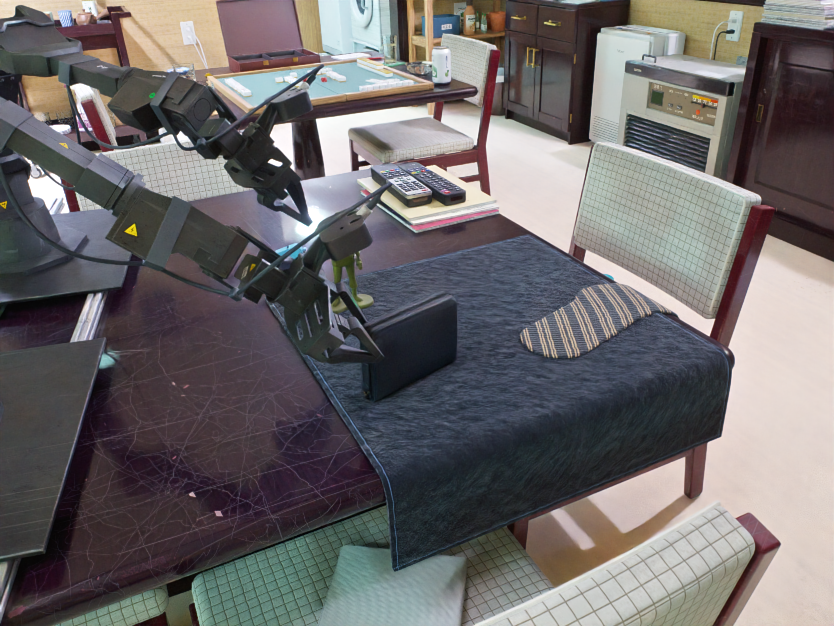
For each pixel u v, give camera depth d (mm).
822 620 1210
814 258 2450
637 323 968
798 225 2530
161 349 963
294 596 914
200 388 877
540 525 1422
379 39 5330
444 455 748
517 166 3482
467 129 4133
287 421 812
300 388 869
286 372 902
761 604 1242
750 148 2665
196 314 1047
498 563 952
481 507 787
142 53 3920
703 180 1260
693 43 3269
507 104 4216
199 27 3983
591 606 493
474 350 923
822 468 1536
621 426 840
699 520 556
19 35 921
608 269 2435
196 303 1078
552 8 3605
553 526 1419
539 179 3297
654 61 3029
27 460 728
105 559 643
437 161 2794
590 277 1096
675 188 1317
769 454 1581
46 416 794
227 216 1401
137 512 693
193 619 953
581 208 1551
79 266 1151
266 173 886
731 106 2681
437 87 2408
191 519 682
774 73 2497
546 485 822
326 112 2213
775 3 2413
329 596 894
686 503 1460
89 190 621
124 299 1099
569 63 3581
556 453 807
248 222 1368
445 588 895
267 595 918
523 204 3018
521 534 1261
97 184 619
